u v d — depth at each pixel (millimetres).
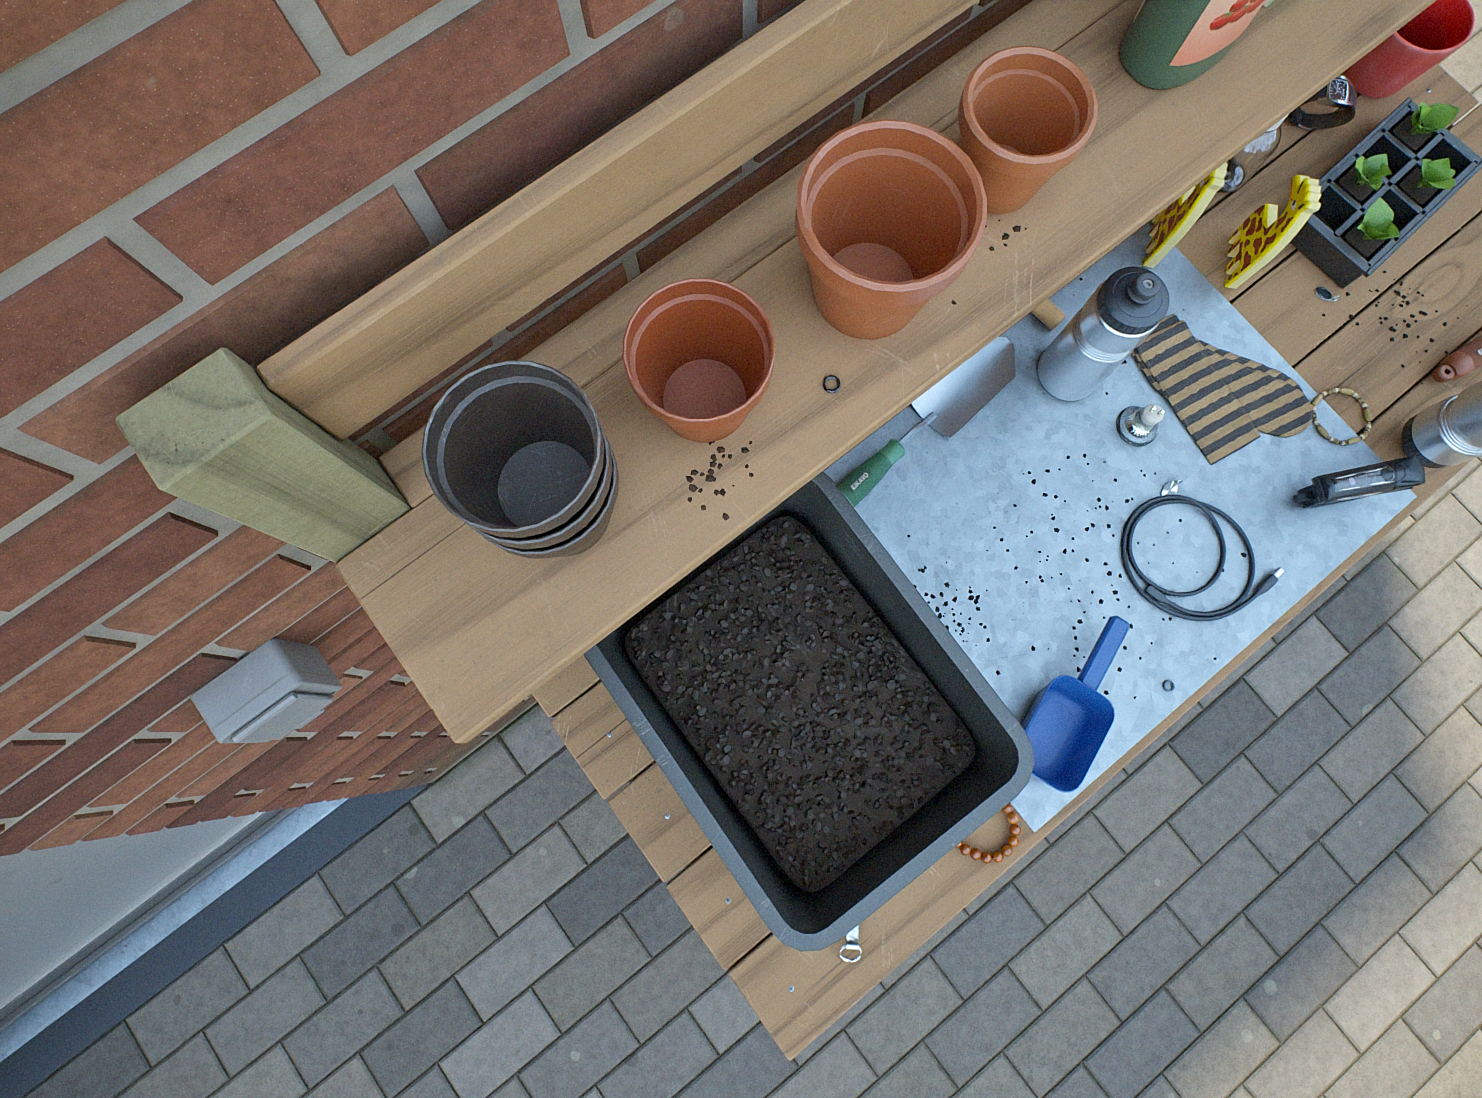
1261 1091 1652
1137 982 1693
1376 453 1007
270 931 1709
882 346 592
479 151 445
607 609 552
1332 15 652
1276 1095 1650
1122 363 1030
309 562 689
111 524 492
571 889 1728
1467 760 1786
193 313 415
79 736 675
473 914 1717
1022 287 602
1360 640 1840
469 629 549
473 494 473
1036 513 990
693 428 508
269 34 328
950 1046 1668
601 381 586
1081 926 1715
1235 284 1043
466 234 443
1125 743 934
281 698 738
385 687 1061
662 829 914
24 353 370
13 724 594
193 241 377
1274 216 985
